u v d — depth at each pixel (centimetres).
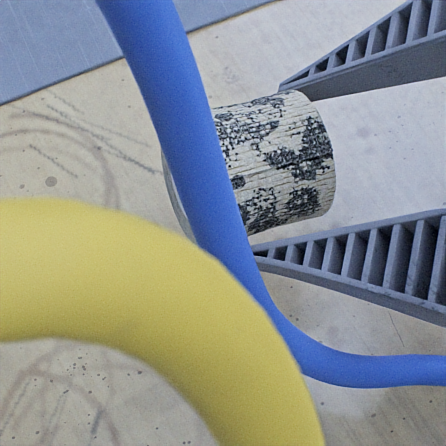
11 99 51.4
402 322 46.3
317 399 44.9
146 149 50.2
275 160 39.6
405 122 50.5
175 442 44.3
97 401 45.1
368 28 40.4
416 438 44.1
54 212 9.0
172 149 22.9
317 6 53.5
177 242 10.0
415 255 33.8
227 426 11.6
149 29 19.1
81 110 51.3
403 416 44.5
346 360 38.0
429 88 51.3
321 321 46.4
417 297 33.5
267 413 11.5
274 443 12.0
